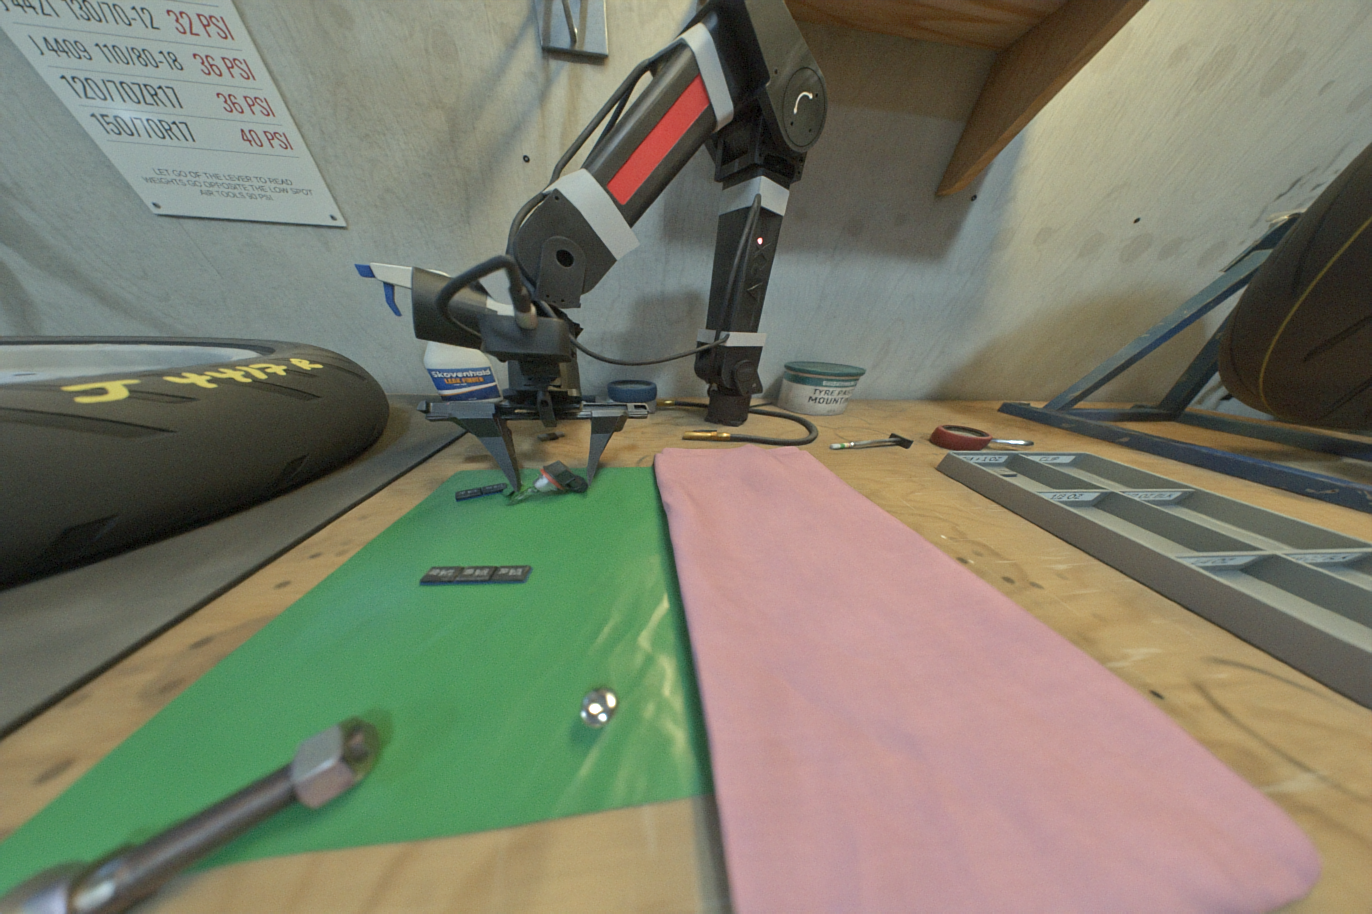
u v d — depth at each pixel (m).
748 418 0.484
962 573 0.174
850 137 0.388
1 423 0.137
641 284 0.471
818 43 0.338
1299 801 0.105
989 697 0.120
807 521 0.215
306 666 0.130
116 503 0.161
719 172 0.288
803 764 0.098
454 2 0.300
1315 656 0.142
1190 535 0.223
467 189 0.386
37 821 0.090
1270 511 0.236
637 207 0.235
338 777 0.091
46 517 0.146
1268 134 0.425
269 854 0.086
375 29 0.306
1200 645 0.156
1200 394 0.727
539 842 0.090
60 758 0.102
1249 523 0.244
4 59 0.297
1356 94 0.407
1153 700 0.132
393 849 0.088
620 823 0.094
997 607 0.153
